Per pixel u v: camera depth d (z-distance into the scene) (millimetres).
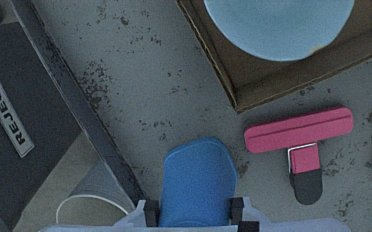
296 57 175
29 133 746
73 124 955
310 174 246
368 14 201
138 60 270
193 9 230
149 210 222
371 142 248
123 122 298
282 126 251
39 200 1518
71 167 1378
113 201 931
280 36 199
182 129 287
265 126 256
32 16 263
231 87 233
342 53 198
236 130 276
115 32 264
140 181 321
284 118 256
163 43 259
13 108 717
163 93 277
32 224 1615
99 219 1220
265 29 209
